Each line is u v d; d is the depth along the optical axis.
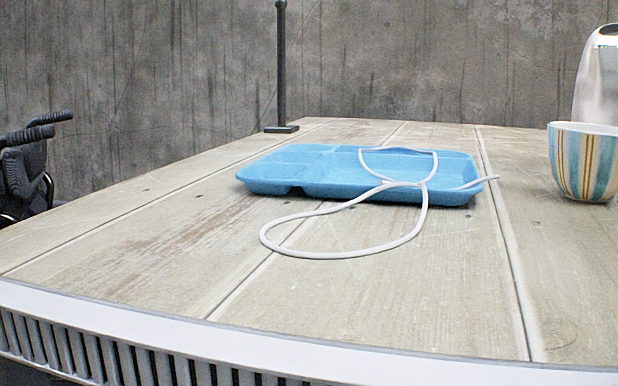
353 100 1.450
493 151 0.848
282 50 1.016
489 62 1.311
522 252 0.380
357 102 1.448
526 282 0.325
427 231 0.433
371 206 0.510
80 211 0.495
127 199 0.540
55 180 1.851
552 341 0.249
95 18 1.621
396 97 1.412
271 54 1.483
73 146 1.783
